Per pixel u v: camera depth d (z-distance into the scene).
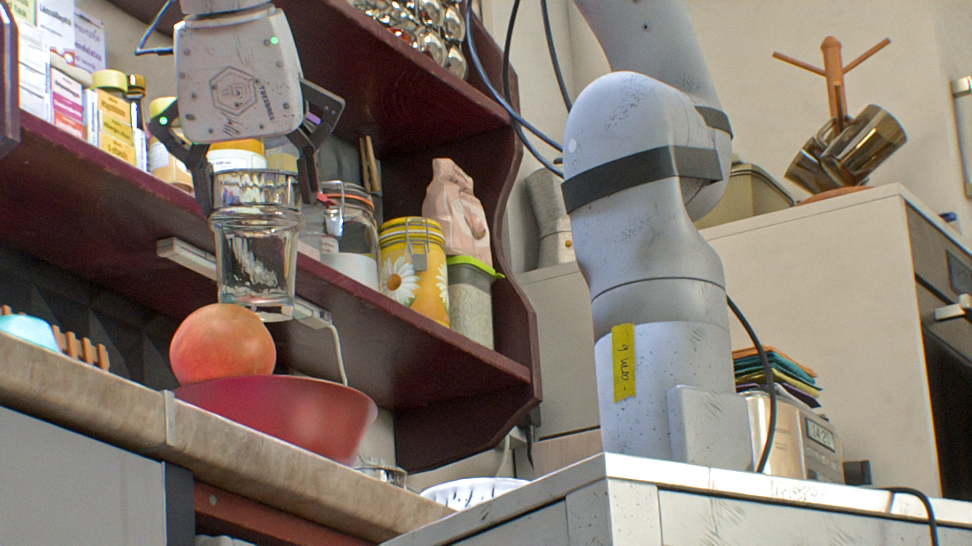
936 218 3.622
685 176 1.790
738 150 3.929
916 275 3.503
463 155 3.439
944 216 3.661
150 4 3.010
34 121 2.465
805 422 3.248
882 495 1.650
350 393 2.133
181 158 2.218
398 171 3.481
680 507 1.549
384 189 3.484
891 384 3.430
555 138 3.984
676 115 1.804
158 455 1.843
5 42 2.445
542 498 1.564
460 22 3.415
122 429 1.781
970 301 3.490
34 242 2.725
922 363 3.427
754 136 3.922
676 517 1.545
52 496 1.721
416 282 3.144
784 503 1.604
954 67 3.895
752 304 3.556
